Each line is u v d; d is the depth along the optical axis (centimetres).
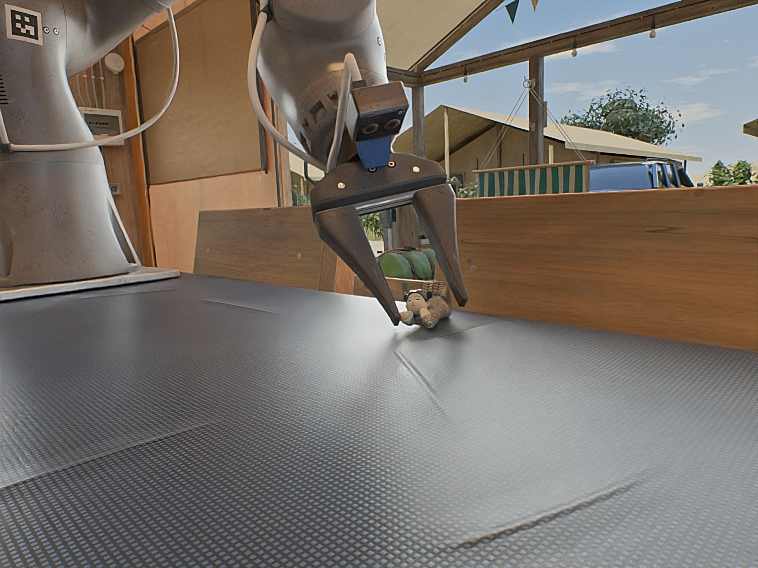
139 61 310.6
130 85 321.4
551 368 30.0
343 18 46.4
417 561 14.3
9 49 63.5
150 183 322.8
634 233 43.6
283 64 49.1
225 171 257.3
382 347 35.9
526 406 24.7
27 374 33.1
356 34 48.3
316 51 47.7
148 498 18.0
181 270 314.0
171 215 313.8
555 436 21.5
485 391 26.8
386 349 35.4
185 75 273.1
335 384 28.9
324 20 46.1
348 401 26.3
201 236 99.1
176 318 48.8
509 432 22.0
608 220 45.1
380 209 47.2
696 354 30.7
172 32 80.8
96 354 37.2
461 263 55.7
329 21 46.1
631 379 27.7
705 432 21.3
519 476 18.5
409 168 46.1
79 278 69.1
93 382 30.9
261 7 47.5
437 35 476.6
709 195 39.9
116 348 38.7
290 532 15.8
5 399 28.6
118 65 308.3
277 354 35.3
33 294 64.5
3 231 67.3
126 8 73.6
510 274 51.5
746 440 20.4
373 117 39.6
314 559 14.6
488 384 27.8
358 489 18.1
